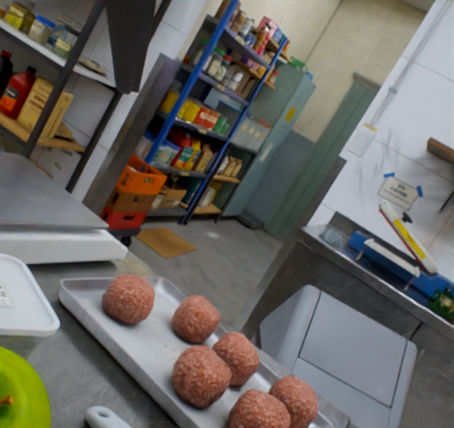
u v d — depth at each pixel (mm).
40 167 2739
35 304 427
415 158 2213
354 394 1261
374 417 1252
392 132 2247
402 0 5766
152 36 2651
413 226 2215
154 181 3210
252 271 4460
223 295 3555
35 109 2467
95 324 533
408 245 1958
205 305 638
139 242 3627
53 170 2888
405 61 2230
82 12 2824
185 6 2603
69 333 524
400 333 1699
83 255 664
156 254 3589
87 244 657
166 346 596
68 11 2857
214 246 4540
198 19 2684
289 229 6335
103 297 592
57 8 2883
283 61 5613
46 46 2530
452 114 2163
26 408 276
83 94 2819
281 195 6268
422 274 1917
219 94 4783
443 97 2175
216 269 3989
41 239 585
